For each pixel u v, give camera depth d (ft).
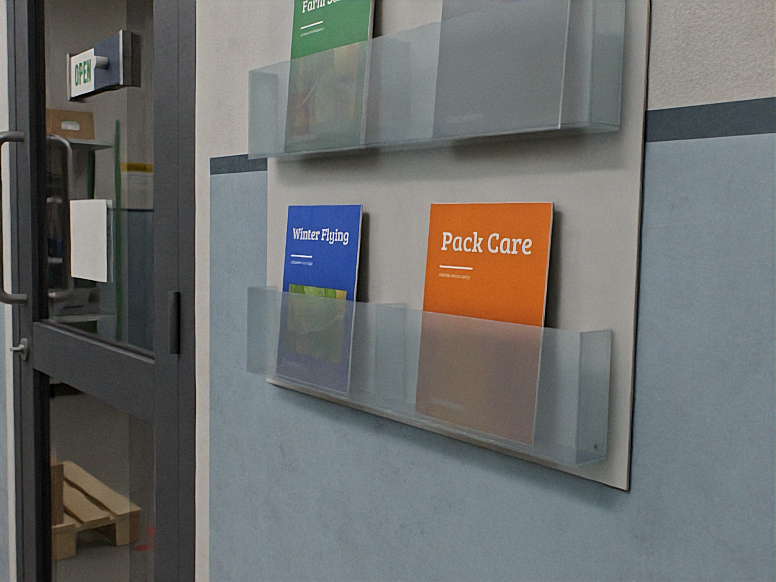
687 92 2.025
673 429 2.088
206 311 4.034
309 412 3.366
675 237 2.064
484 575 2.626
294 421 3.456
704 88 1.990
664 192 2.083
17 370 6.609
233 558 3.913
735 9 1.923
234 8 3.716
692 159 2.021
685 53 2.025
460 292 2.556
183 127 4.169
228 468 3.919
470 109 2.460
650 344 2.130
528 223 2.356
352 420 3.141
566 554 2.367
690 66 2.016
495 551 2.584
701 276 2.014
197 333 4.119
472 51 2.463
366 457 3.081
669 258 2.079
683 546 2.078
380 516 3.029
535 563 2.459
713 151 1.978
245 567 3.826
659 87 2.083
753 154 1.903
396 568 2.968
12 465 6.802
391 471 2.970
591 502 2.293
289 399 3.480
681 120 2.040
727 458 1.979
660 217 2.094
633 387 2.174
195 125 4.070
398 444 2.934
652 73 2.097
